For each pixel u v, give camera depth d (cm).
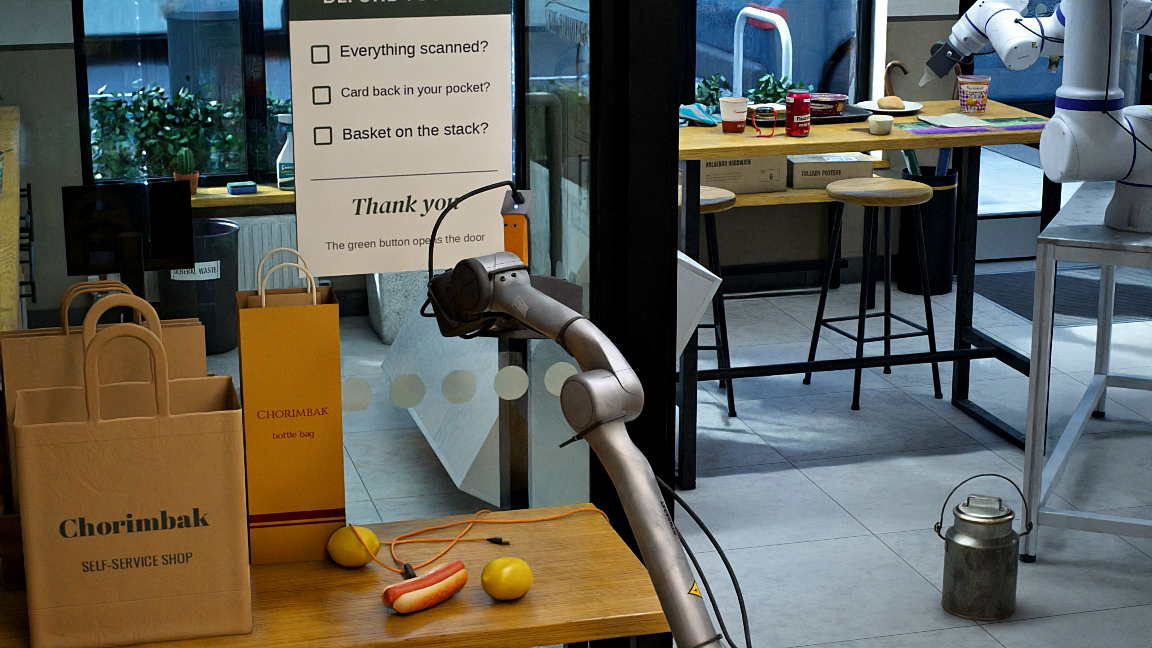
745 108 533.2
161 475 229.3
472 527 271.4
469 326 235.9
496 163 273.1
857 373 610.4
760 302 742.7
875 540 503.9
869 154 774.9
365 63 264.9
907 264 753.3
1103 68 461.3
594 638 241.8
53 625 230.6
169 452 228.9
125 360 248.6
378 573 255.3
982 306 736.4
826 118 550.4
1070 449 534.6
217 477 231.0
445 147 270.6
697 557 492.9
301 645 233.5
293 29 261.3
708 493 538.4
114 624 232.4
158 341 225.3
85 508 228.0
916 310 730.8
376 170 268.9
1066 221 485.5
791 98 527.3
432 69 267.5
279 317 250.6
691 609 213.0
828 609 461.0
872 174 724.2
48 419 239.1
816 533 508.9
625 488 216.3
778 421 600.6
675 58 284.2
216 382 243.2
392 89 266.7
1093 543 501.3
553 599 246.9
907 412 609.2
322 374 253.6
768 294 754.7
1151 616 456.2
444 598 245.1
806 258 766.1
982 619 454.1
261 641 234.6
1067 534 507.5
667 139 272.7
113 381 248.8
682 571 214.1
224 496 231.8
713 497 535.3
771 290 760.9
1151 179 470.7
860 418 603.4
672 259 291.8
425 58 266.9
